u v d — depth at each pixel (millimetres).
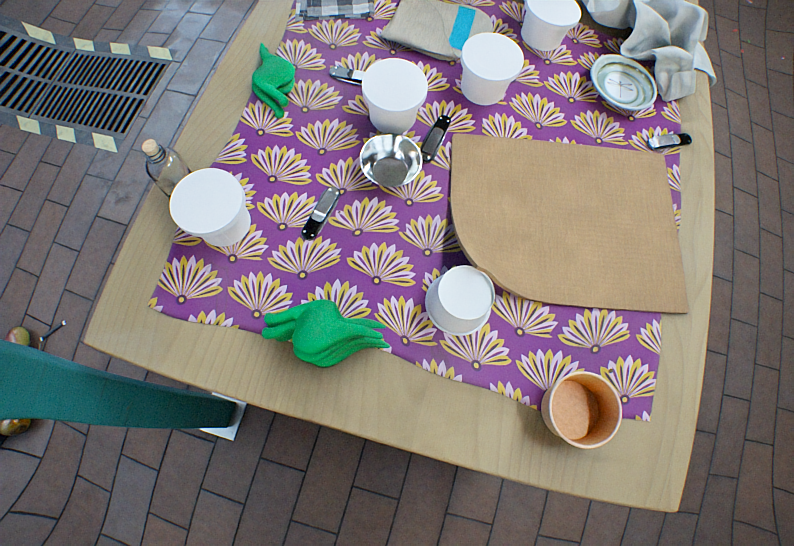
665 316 535
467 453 475
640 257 551
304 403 481
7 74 1533
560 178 579
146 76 1541
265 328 459
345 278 525
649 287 540
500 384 498
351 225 546
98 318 493
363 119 593
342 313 512
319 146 576
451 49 615
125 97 1509
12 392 402
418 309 519
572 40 659
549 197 569
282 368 490
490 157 582
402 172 571
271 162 565
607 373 509
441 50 616
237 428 1205
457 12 649
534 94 622
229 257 524
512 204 563
